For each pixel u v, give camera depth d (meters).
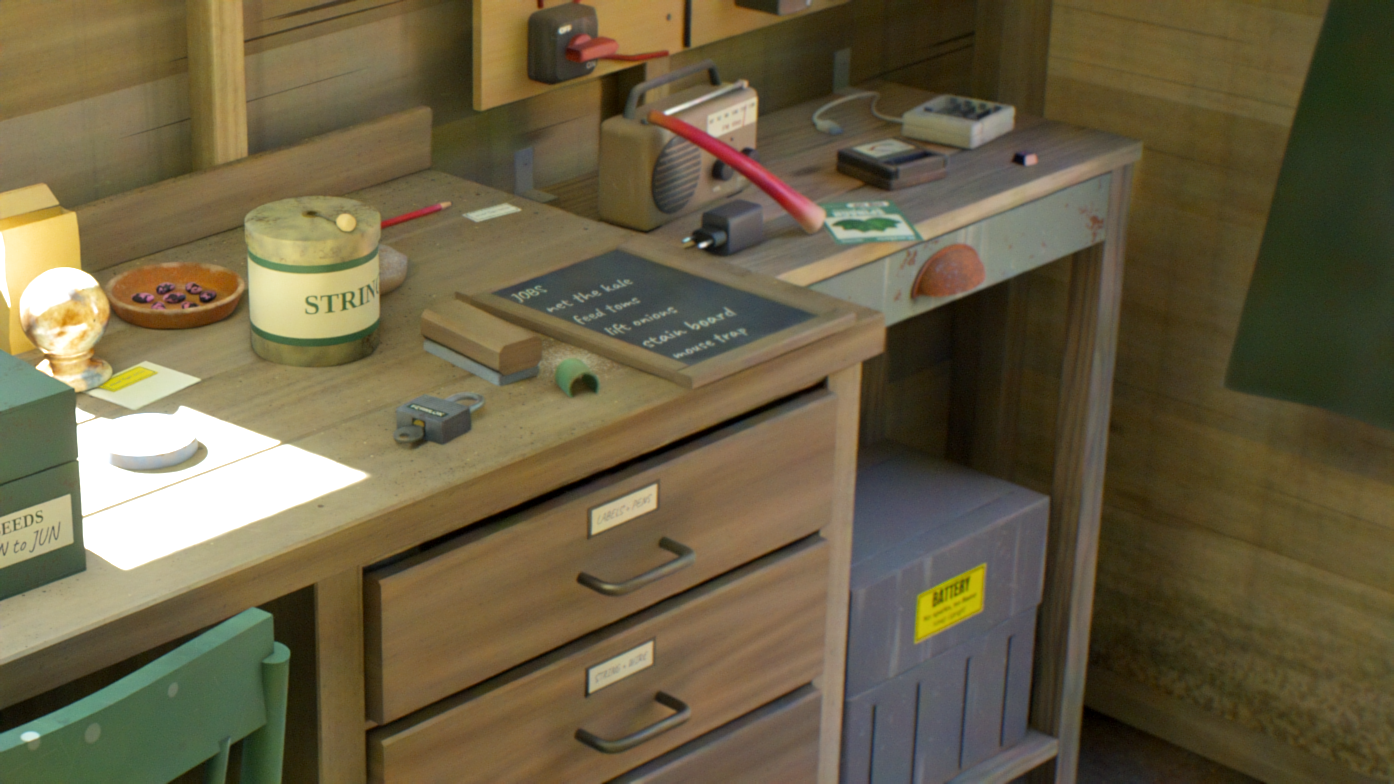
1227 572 3.060
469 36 2.631
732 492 2.119
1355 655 2.954
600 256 2.302
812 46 2.942
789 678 2.234
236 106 2.430
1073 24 3.035
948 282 2.541
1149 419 3.092
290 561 1.844
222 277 2.295
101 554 1.848
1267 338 2.744
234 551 1.839
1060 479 2.845
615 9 2.668
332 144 2.489
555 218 2.421
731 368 2.063
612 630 2.094
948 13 3.067
